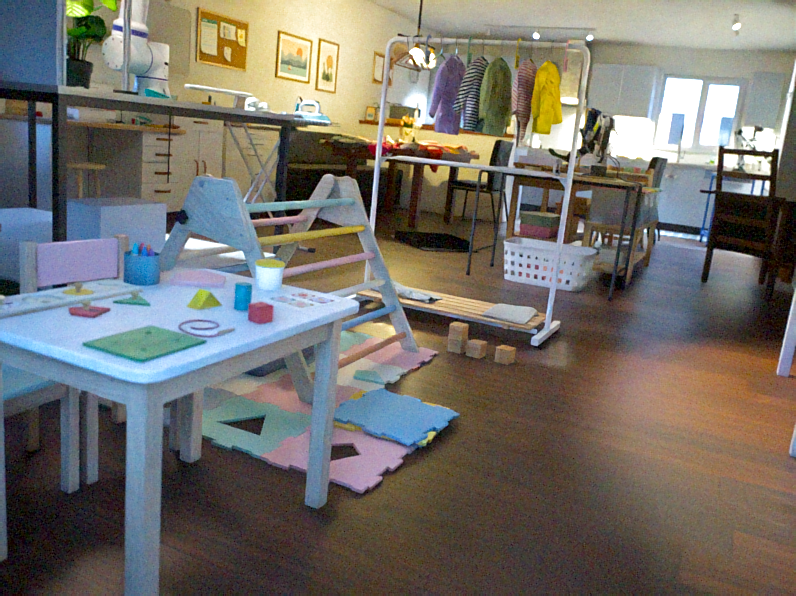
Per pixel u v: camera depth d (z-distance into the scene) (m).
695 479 1.957
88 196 5.374
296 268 2.351
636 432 2.257
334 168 7.364
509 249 4.619
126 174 5.280
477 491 1.763
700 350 3.371
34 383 1.400
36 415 1.717
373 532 1.532
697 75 9.632
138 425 1.052
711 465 2.061
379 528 1.550
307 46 7.673
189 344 1.112
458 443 2.036
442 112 3.226
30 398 1.419
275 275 1.558
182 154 5.552
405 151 6.452
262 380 2.349
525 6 8.026
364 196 8.058
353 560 1.423
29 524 1.427
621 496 1.813
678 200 9.386
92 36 2.936
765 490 1.931
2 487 1.275
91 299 1.322
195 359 1.070
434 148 7.177
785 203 4.716
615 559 1.522
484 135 8.327
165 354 1.065
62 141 2.230
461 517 1.631
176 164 5.512
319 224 6.504
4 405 1.364
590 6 7.662
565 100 9.951
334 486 1.714
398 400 2.240
